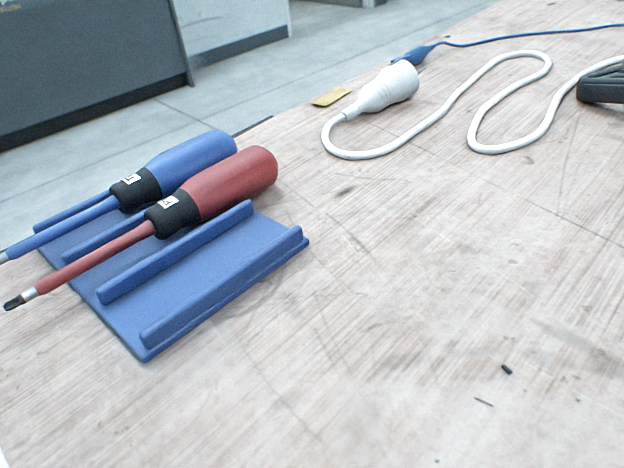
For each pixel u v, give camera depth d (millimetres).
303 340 243
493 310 247
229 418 212
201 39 3134
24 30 2244
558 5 684
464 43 590
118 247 285
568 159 355
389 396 213
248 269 269
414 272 275
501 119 417
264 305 265
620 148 361
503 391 210
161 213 296
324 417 208
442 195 334
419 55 536
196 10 3034
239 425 209
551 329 234
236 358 238
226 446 202
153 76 2749
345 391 217
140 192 330
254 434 205
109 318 260
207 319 261
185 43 3071
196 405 219
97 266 298
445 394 211
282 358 235
